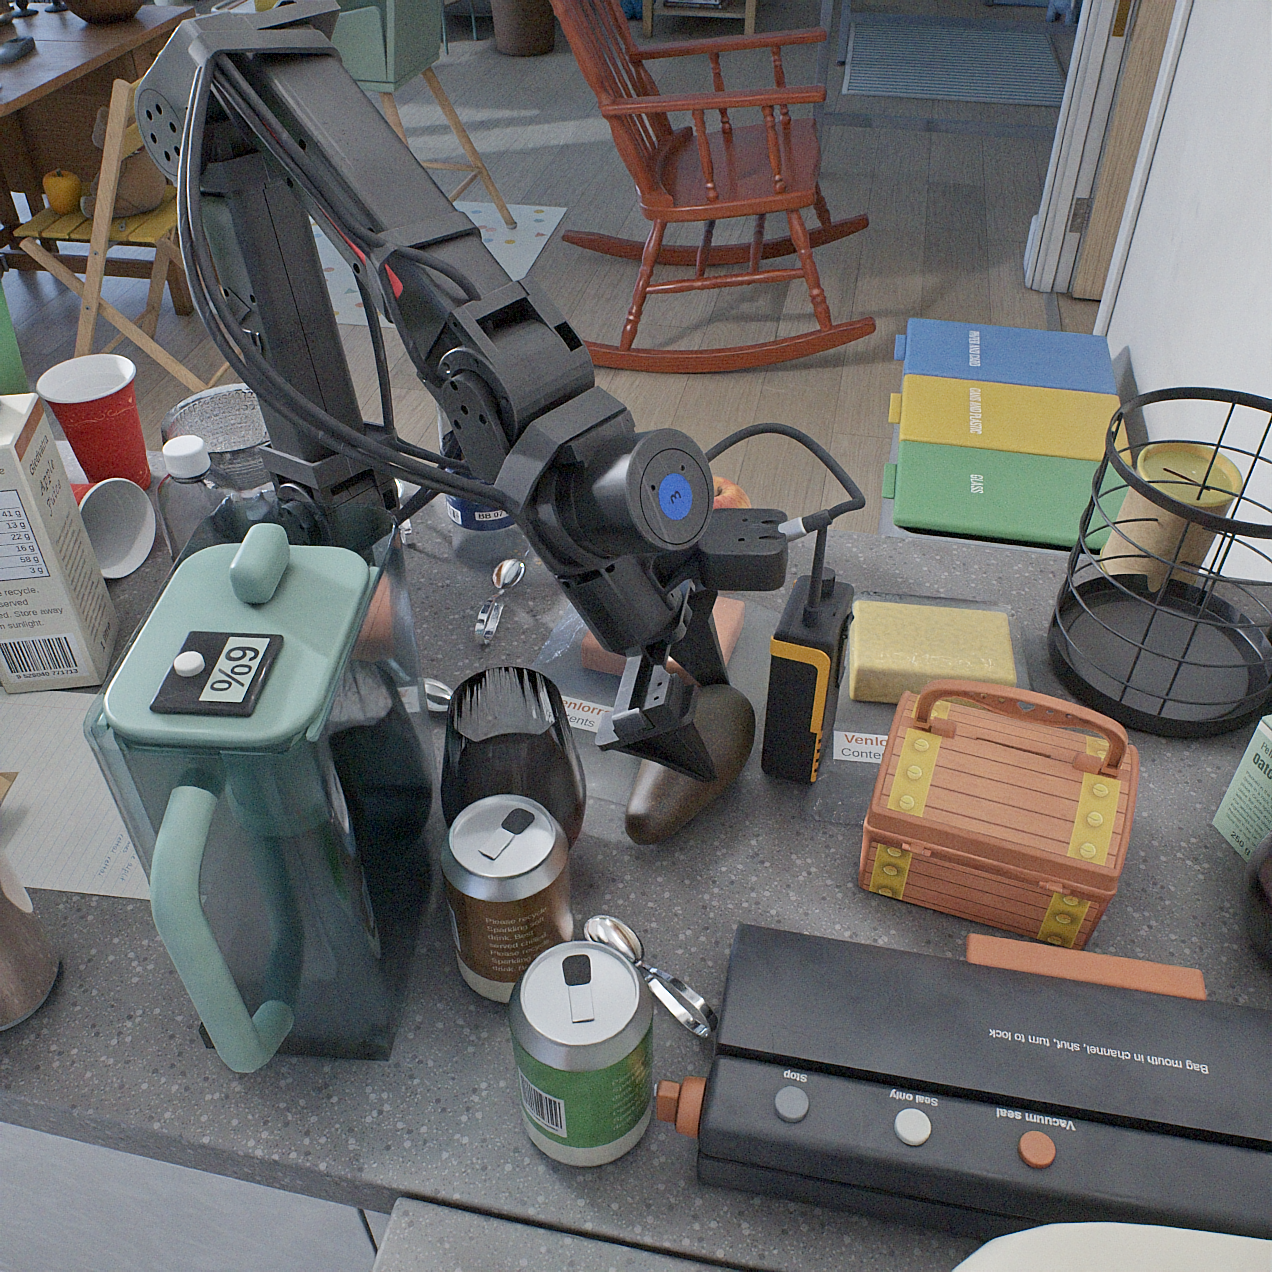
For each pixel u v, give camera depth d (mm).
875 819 669
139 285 3529
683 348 3181
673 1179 581
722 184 2935
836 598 723
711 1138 543
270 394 571
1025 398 1890
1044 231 3335
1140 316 2008
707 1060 629
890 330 3255
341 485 816
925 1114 540
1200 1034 566
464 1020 648
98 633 851
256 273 715
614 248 3578
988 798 652
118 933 692
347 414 795
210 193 703
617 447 594
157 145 679
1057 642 872
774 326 3276
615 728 641
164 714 490
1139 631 879
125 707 493
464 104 4826
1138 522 887
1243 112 1544
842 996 585
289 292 734
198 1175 631
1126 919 694
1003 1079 550
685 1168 585
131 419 999
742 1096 548
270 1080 622
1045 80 5034
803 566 955
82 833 749
